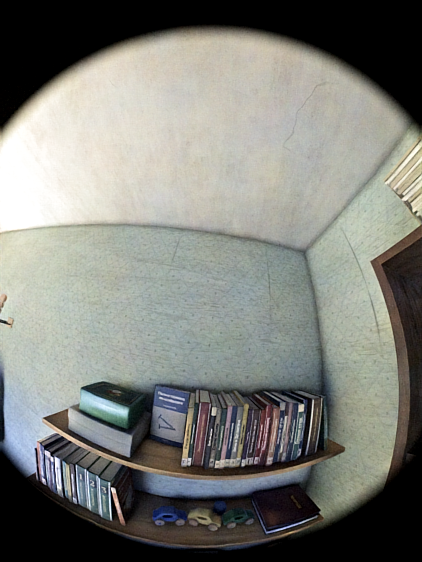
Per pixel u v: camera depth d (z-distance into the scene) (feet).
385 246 0.986
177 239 2.504
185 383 1.569
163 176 1.668
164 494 0.808
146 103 0.768
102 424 0.788
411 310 0.420
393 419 0.486
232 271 2.317
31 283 1.800
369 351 1.061
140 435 0.958
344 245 1.653
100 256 2.215
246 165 1.437
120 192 1.884
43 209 1.940
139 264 2.214
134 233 2.499
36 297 1.712
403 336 0.348
